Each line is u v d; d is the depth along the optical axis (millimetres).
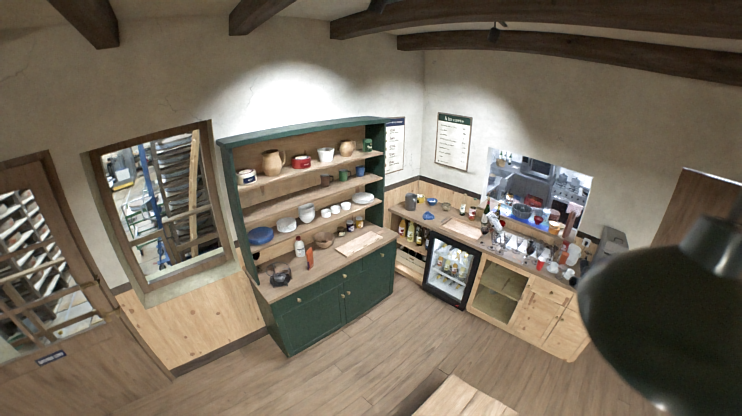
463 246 2454
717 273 128
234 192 1557
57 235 849
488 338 2347
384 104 2575
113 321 1192
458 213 2990
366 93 2366
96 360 1093
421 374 2039
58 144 789
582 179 4159
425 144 3184
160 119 1231
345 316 2470
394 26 1473
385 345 2378
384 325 2625
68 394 922
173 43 1100
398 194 3215
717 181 948
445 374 2014
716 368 96
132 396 1333
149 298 1541
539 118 2052
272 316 1883
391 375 2047
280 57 1668
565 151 1952
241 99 1594
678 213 1239
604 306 221
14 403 638
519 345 2189
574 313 1702
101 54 815
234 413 1539
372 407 1742
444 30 1961
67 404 911
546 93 1909
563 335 1813
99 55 809
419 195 3281
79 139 876
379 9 1044
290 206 1903
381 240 2518
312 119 2071
